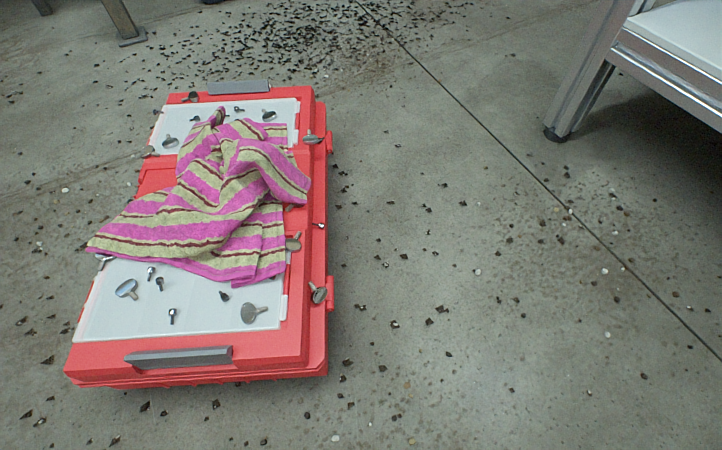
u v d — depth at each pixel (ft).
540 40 2.963
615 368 1.551
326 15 3.257
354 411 1.480
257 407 1.495
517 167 2.199
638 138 2.316
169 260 1.366
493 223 1.977
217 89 1.956
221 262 1.348
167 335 1.266
